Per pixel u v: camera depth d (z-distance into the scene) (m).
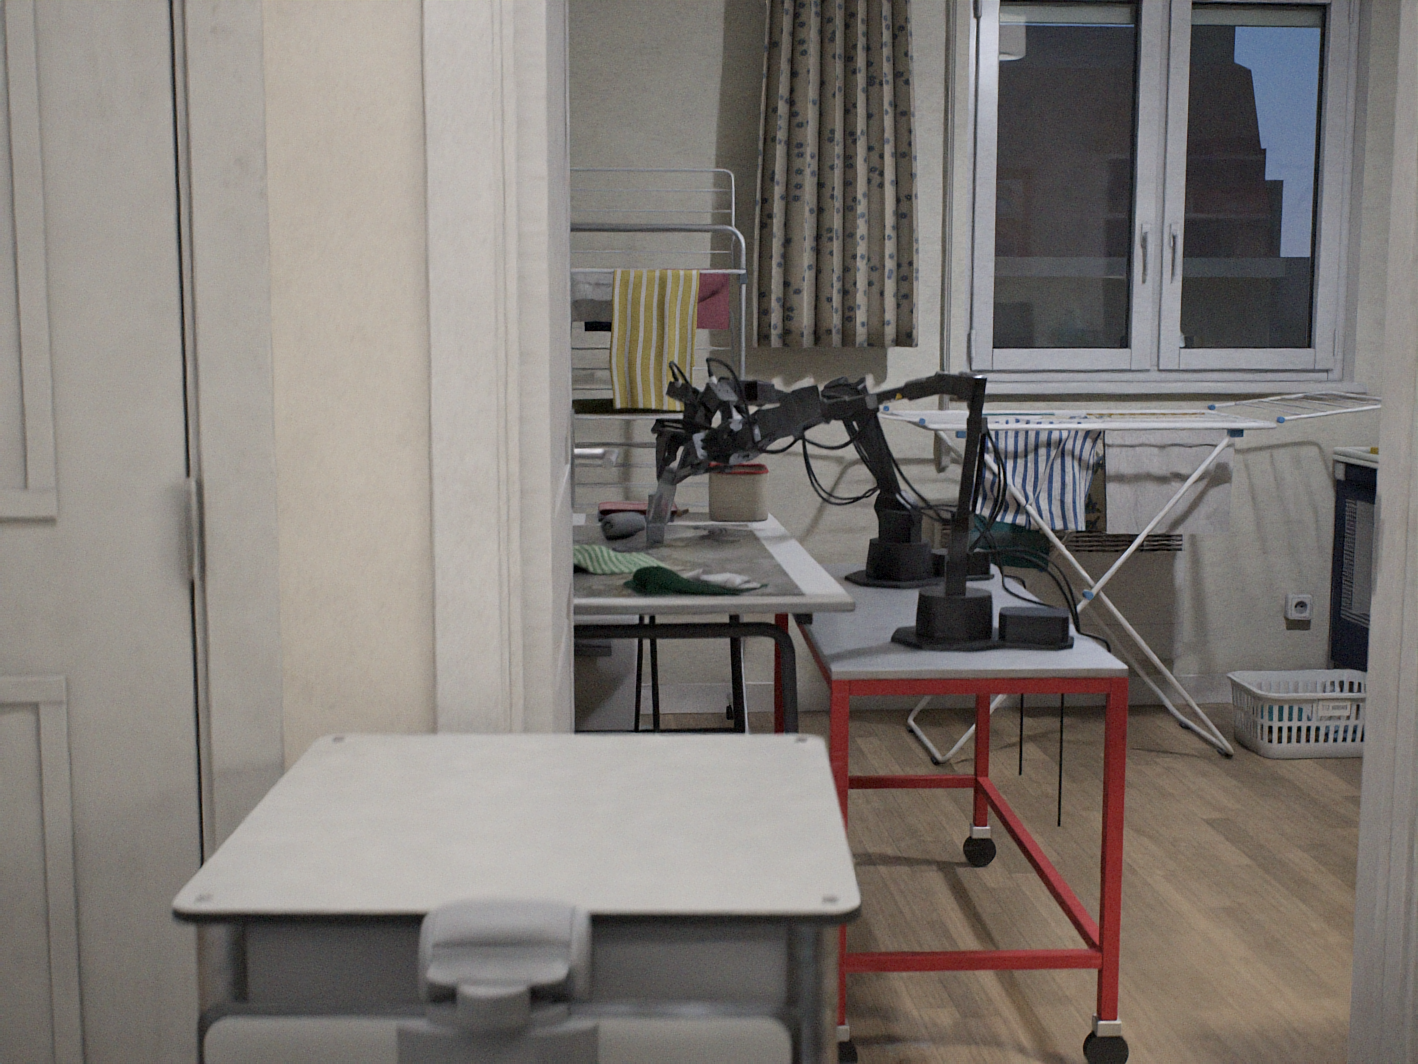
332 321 1.589
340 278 1.585
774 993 1.155
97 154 1.553
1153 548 5.433
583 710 4.174
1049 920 3.673
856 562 5.444
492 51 1.563
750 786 1.416
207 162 1.551
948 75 5.277
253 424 1.583
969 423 3.008
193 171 1.551
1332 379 5.581
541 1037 1.036
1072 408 5.442
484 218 1.578
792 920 1.133
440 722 1.633
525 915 1.078
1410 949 1.753
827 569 3.843
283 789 1.405
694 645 5.433
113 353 1.576
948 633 3.016
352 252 1.583
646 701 5.430
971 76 5.358
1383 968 1.795
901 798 4.548
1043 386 5.384
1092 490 4.998
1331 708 4.906
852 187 5.135
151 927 1.646
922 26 5.252
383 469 1.610
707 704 5.448
